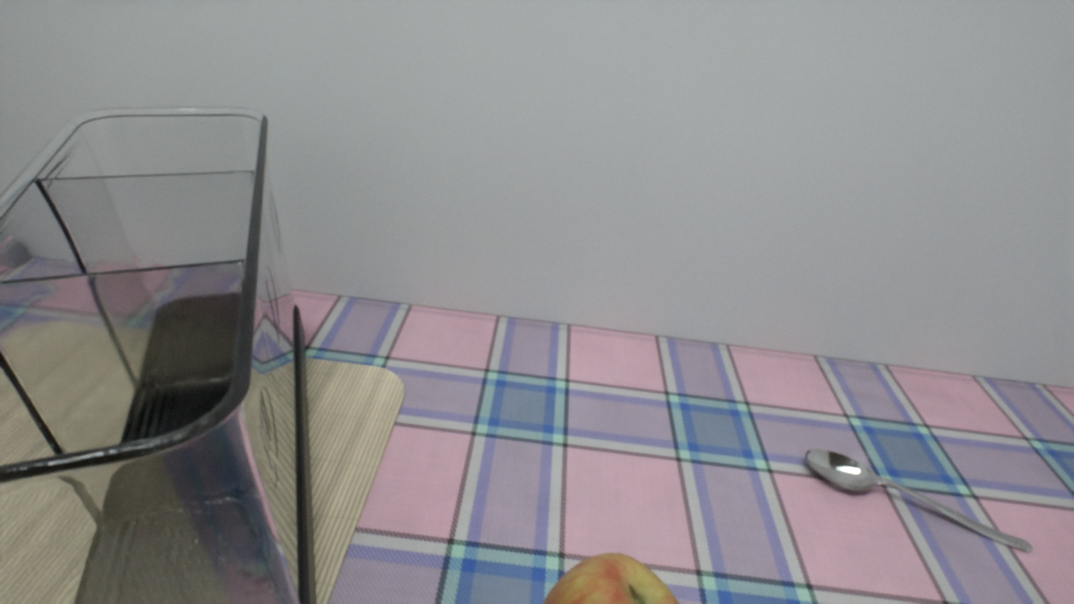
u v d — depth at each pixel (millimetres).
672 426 397
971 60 339
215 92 385
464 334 457
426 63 364
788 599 301
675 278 447
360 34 356
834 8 329
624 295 460
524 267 451
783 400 431
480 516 322
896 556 329
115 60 378
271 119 394
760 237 420
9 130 414
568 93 368
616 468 361
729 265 436
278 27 358
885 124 365
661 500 344
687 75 356
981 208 394
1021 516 363
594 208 416
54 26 367
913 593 311
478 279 461
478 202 420
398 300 480
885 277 432
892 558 328
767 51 345
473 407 392
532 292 465
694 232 421
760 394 434
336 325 449
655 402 415
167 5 355
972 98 352
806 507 351
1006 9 323
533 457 361
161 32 365
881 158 378
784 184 394
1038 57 336
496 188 412
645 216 417
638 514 334
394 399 386
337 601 276
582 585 233
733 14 334
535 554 307
